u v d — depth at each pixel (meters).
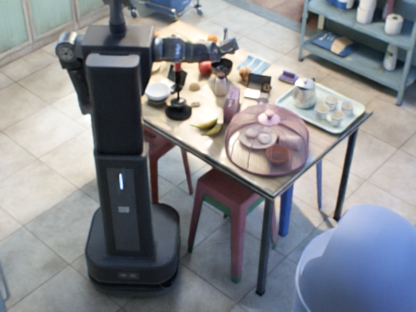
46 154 4.055
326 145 2.969
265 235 2.967
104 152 2.698
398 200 3.775
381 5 4.596
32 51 4.962
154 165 3.409
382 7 4.598
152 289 3.141
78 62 2.641
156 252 3.129
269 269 3.375
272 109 3.029
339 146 4.145
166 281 3.173
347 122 3.096
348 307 2.123
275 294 3.253
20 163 3.987
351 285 2.101
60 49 2.592
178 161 4.018
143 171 2.744
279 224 3.523
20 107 4.428
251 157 2.900
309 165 2.876
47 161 4.004
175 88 3.046
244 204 3.043
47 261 3.398
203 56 2.819
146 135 3.492
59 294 3.237
